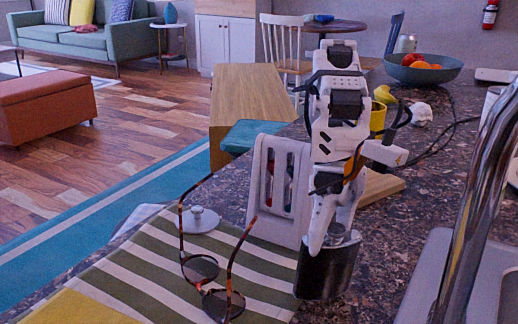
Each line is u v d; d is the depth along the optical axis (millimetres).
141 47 5162
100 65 5623
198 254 573
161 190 2591
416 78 1307
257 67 3151
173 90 4571
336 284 498
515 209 698
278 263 567
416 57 1406
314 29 3593
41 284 1841
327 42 593
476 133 1003
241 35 4570
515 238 625
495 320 482
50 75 3433
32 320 471
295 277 499
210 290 512
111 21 5304
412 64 1353
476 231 300
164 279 538
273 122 1772
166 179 2721
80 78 3392
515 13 3530
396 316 486
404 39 1568
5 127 3004
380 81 1428
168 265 563
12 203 2453
